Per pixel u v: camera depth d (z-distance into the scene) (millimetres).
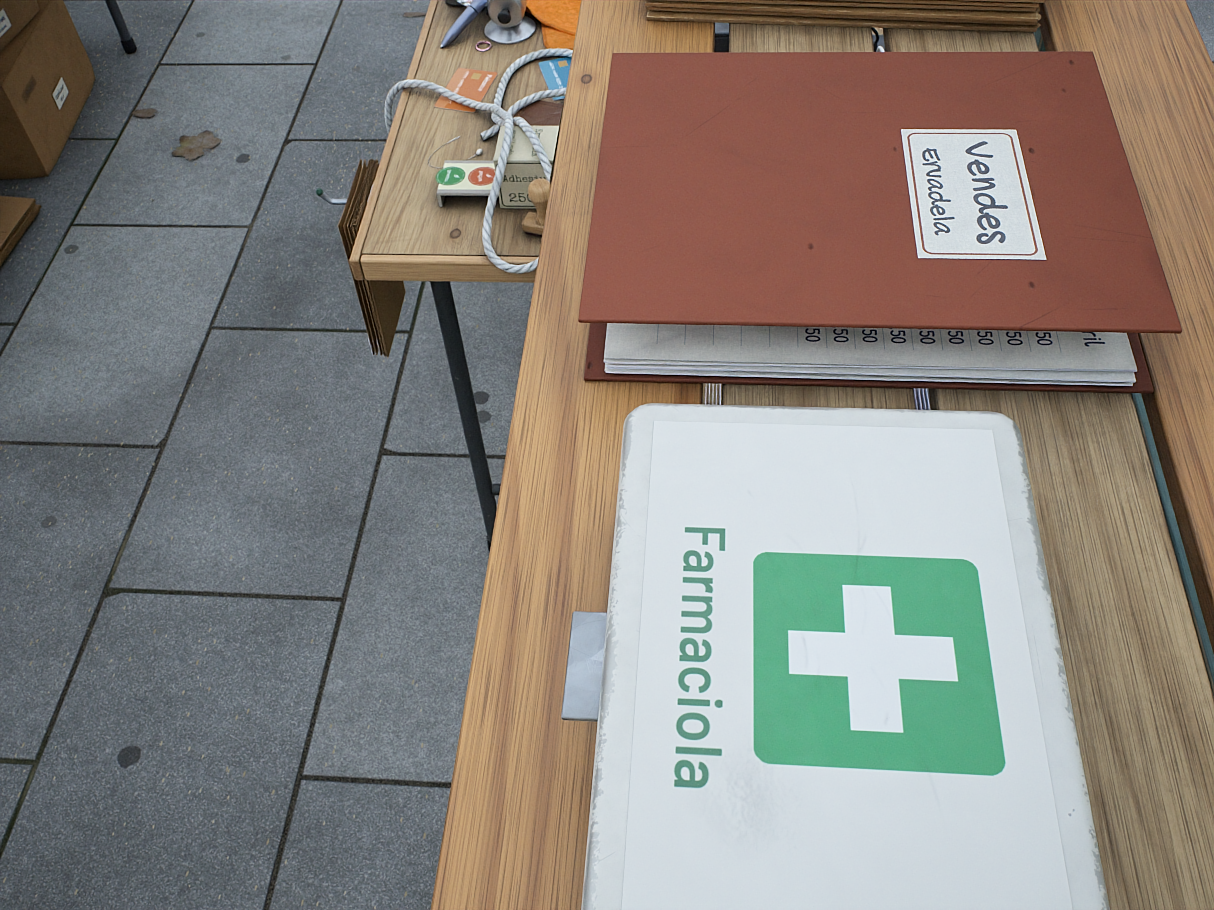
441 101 1437
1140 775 368
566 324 506
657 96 546
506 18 1482
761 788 308
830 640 334
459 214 1302
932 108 529
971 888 289
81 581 1919
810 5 637
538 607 418
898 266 466
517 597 421
